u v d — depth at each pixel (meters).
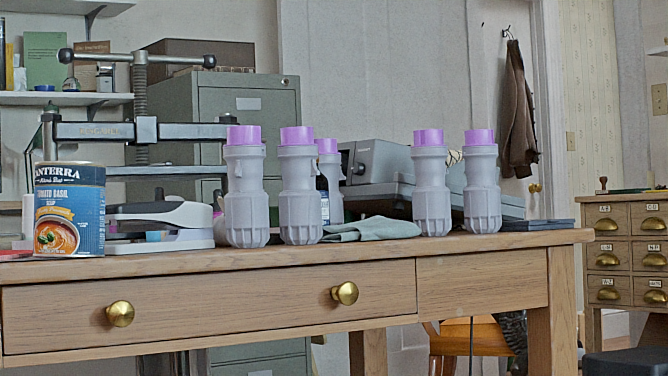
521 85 5.446
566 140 5.687
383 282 1.392
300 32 3.933
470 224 1.525
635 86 3.533
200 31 3.917
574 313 1.588
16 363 1.114
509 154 5.472
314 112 3.964
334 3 4.031
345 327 1.357
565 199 5.640
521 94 5.432
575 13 5.779
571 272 1.587
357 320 1.371
